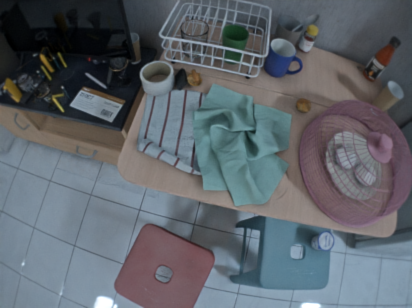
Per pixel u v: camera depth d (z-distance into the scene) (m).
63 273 1.118
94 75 0.924
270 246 0.790
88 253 1.170
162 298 0.719
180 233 1.232
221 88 0.667
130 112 0.918
